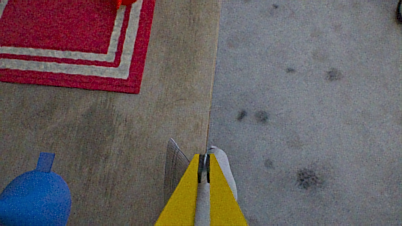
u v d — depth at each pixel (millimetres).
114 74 415
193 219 116
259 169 1248
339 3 1529
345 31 1468
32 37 443
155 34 441
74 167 375
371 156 1246
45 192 342
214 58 424
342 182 1214
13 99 413
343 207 1180
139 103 403
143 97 405
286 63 1420
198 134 383
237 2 1560
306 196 1201
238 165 1258
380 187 1201
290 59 1426
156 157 375
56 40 439
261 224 1171
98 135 389
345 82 1371
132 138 385
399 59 1400
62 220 349
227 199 120
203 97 401
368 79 1371
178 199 123
